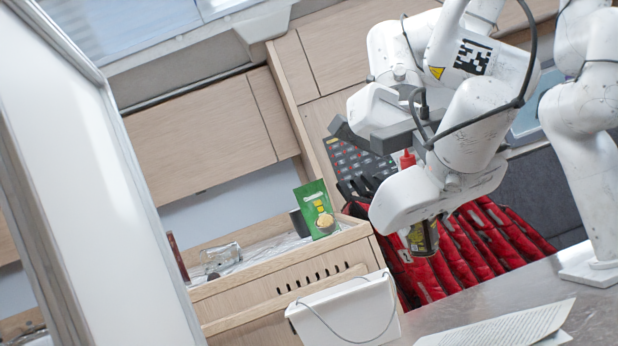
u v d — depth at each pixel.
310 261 2.145
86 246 0.924
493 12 1.442
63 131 1.069
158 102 3.280
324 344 1.631
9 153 0.656
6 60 0.870
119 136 1.754
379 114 1.257
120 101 3.126
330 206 2.272
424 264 2.571
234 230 3.374
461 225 2.579
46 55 1.175
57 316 0.657
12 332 3.111
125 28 2.808
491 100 1.025
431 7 3.022
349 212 2.704
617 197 1.475
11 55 0.909
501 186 2.980
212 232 3.369
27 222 0.660
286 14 2.893
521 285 1.674
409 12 3.018
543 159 2.994
